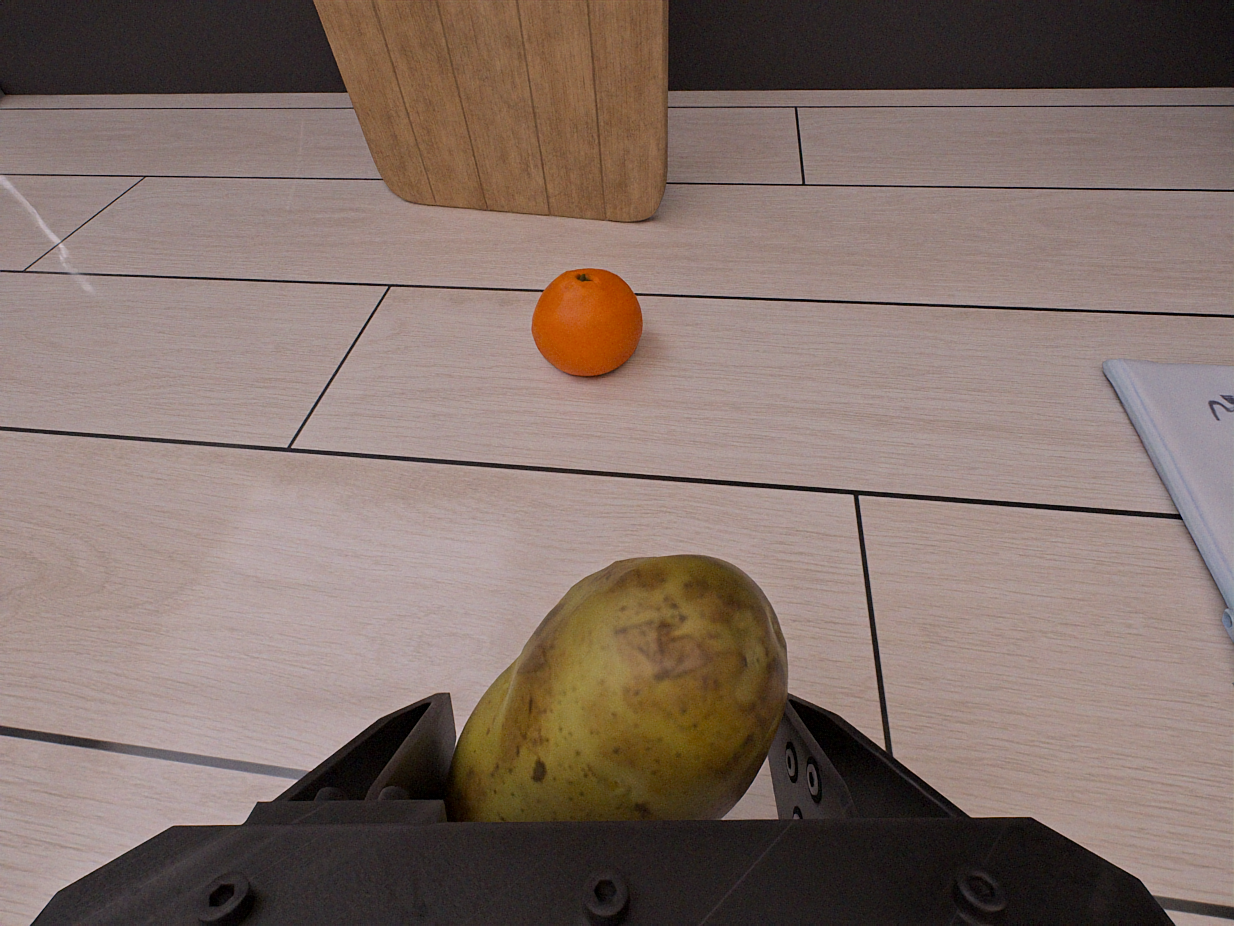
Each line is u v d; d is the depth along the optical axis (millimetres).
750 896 60
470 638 238
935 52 520
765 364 328
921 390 309
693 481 280
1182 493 252
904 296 358
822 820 68
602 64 350
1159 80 515
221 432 317
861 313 350
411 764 109
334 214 457
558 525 269
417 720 128
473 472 291
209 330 374
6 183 522
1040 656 222
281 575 260
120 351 365
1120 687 213
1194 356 314
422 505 280
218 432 317
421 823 67
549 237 420
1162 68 508
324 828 67
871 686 218
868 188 439
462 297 381
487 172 422
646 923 58
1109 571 241
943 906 60
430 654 235
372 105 405
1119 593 235
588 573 253
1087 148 459
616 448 296
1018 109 508
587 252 406
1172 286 351
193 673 235
